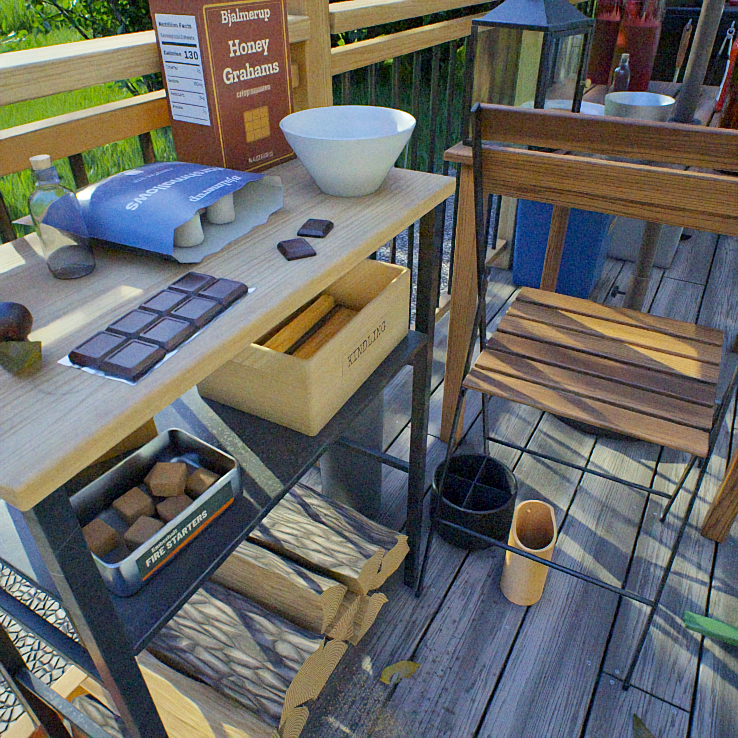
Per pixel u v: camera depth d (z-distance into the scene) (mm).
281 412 681
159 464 583
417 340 840
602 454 1494
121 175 609
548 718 989
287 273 536
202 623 885
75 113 684
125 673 476
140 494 579
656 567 1224
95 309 488
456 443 1521
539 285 2180
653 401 955
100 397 393
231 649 851
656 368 1020
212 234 608
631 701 1009
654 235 1417
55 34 11338
